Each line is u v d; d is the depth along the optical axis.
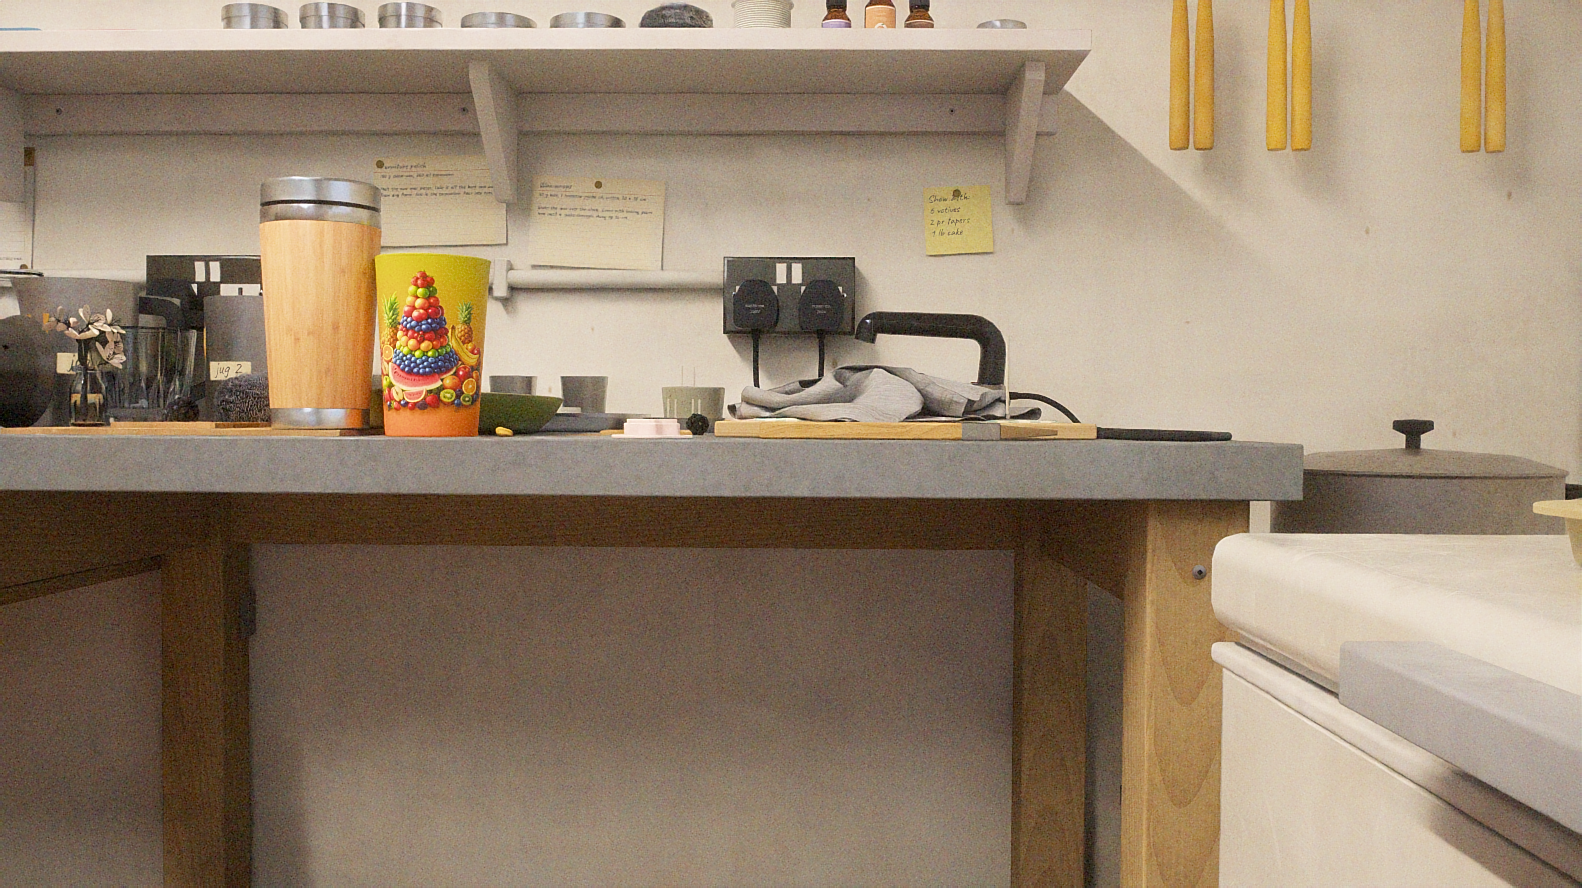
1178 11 1.478
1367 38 1.533
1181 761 0.926
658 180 1.549
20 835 1.574
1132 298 1.542
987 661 1.551
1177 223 1.540
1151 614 0.924
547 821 1.562
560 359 1.554
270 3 1.553
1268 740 0.696
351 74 1.448
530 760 1.561
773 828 1.558
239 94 1.533
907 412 0.998
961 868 1.555
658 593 1.557
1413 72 1.533
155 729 1.569
